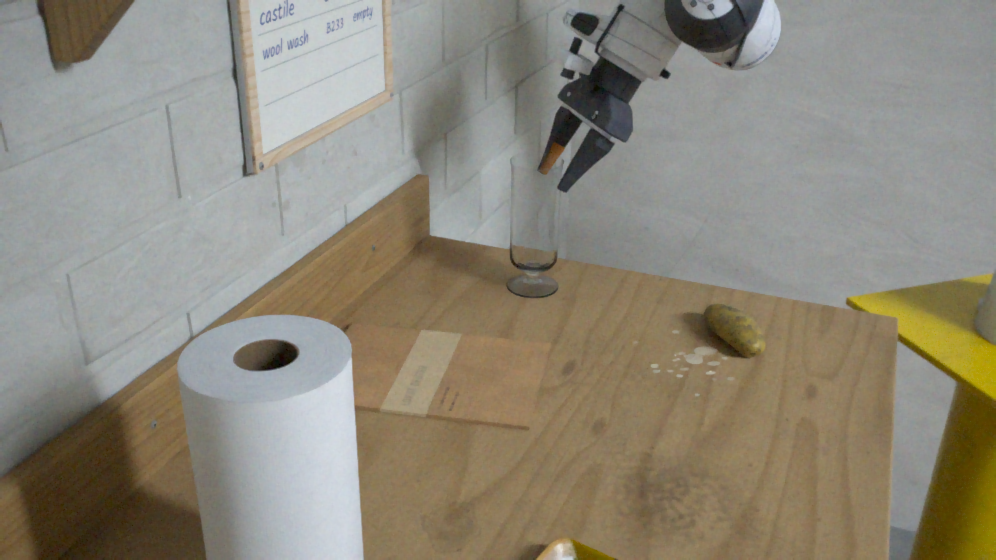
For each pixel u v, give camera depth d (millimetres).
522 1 1632
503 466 908
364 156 1203
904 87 1787
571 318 1171
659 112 1976
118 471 840
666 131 1987
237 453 602
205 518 649
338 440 632
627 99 1144
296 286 1066
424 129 1357
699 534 828
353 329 1128
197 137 893
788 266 2010
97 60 762
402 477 891
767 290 2049
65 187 754
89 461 804
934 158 1819
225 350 637
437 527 831
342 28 1079
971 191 1819
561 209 2086
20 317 735
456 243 1363
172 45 840
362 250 1199
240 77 927
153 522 830
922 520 1453
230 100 929
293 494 621
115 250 820
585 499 867
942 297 1390
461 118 1485
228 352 634
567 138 1201
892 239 1909
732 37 991
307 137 1042
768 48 1086
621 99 1139
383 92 1194
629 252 2130
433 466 906
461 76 1448
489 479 890
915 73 1770
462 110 1474
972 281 1439
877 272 1947
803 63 1835
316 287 1107
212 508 634
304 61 1018
